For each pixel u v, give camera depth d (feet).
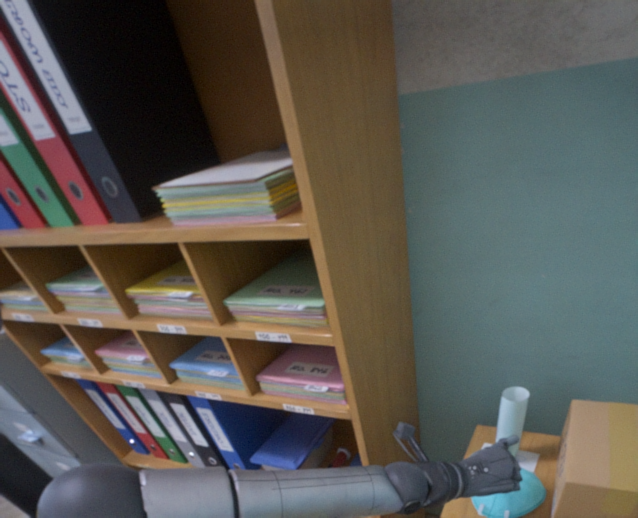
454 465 1.882
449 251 2.786
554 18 1.861
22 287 3.424
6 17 1.824
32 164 2.366
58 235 2.506
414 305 3.182
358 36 1.804
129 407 4.157
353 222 2.106
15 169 2.439
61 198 2.507
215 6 2.232
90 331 3.448
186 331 2.723
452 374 3.530
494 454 1.962
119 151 2.185
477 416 3.774
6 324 3.597
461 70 2.103
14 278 3.578
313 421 4.245
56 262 3.115
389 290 2.703
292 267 2.779
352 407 2.665
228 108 2.582
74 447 4.565
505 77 2.061
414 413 3.837
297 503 1.415
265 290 2.529
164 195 2.089
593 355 2.945
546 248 2.555
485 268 2.780
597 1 1.781
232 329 2.546
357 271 2.257
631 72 1.894
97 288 2.804
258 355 2.972
